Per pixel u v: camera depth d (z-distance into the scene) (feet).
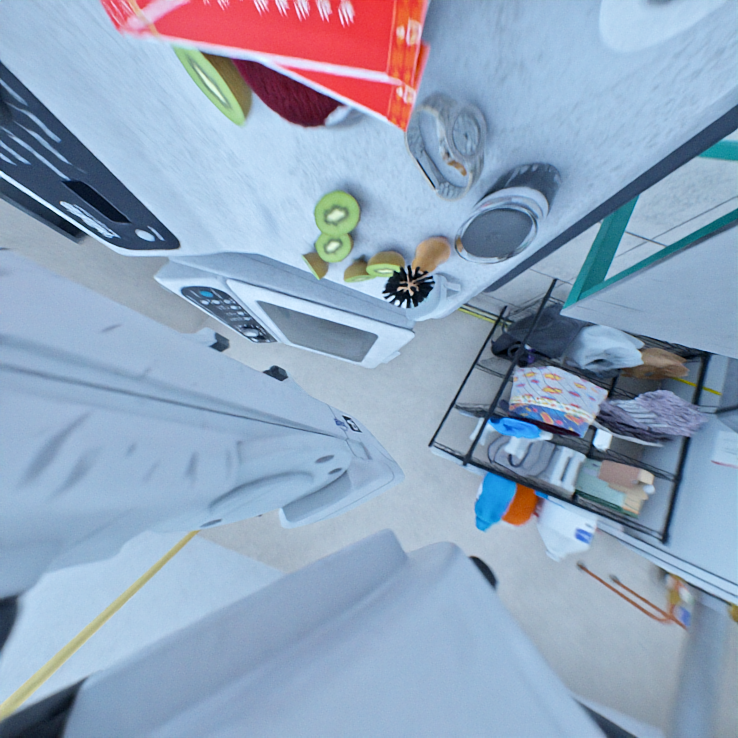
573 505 2.764
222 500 0.188
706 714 2.458
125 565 2.753
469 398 4.432
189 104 0.725
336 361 4.440
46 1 0.547
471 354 4.669
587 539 2.682
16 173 0.901
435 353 4.621
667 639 3.647
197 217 1.201
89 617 2.180
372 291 1.425
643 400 3.021
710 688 2.519
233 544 3.580
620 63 0.383
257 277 1.849
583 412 2.844
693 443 3.267
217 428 0.186
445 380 4.491
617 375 4.044
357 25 0.379
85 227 1.185
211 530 3.607
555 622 3.605
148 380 0.169
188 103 0.723
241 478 0.182
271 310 2.752
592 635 3.594
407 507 3.877
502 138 0.527
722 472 2.933
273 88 0.531
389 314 1.844
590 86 0.416
